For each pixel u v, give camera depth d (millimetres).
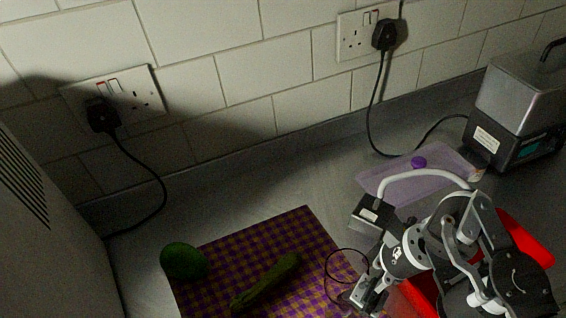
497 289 308
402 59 839
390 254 433
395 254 425
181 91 661
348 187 829
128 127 663
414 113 981
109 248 743
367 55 788
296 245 739
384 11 723
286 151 870
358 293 451
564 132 825
